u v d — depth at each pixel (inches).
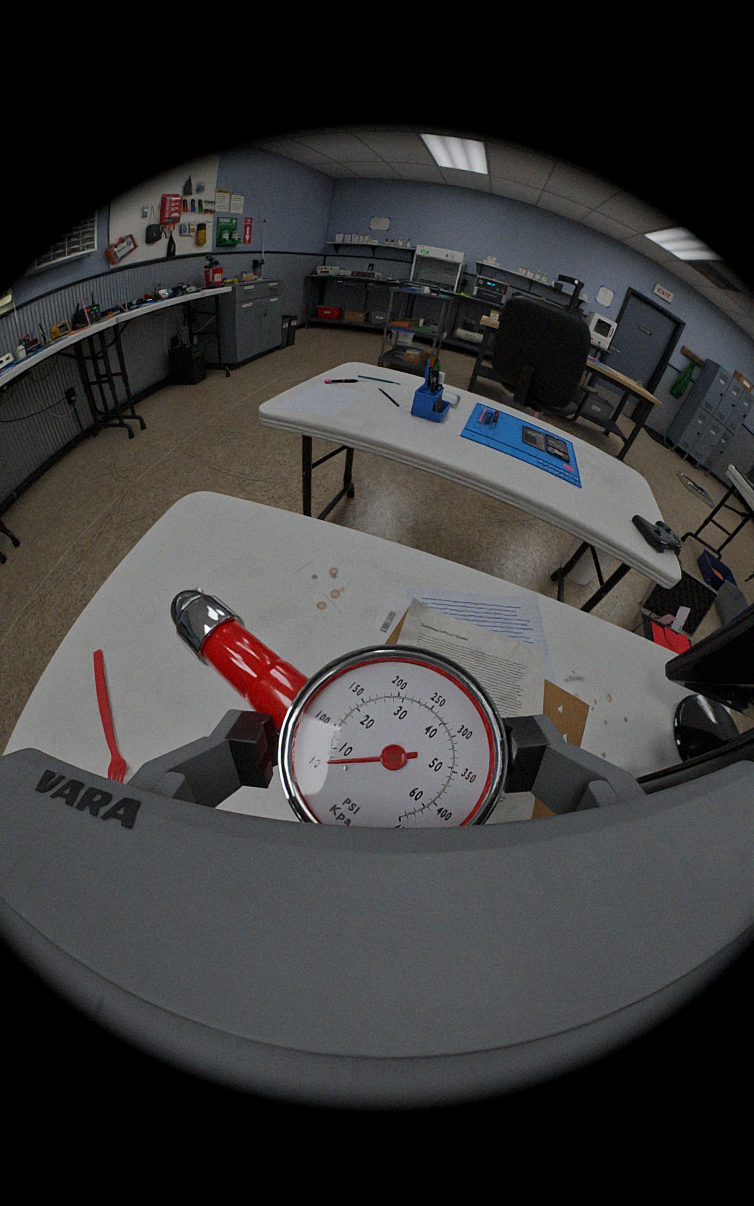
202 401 81.55
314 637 16.85
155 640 15.38
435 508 62.56
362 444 29.52
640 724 16.31
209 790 3.04
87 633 14.78
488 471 28.12
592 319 108.16
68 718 12.14
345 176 72.82
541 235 85.87
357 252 121.52
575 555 48.73
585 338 42.00
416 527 58.71
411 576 19.86
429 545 56.64
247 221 65.43
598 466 34.95
